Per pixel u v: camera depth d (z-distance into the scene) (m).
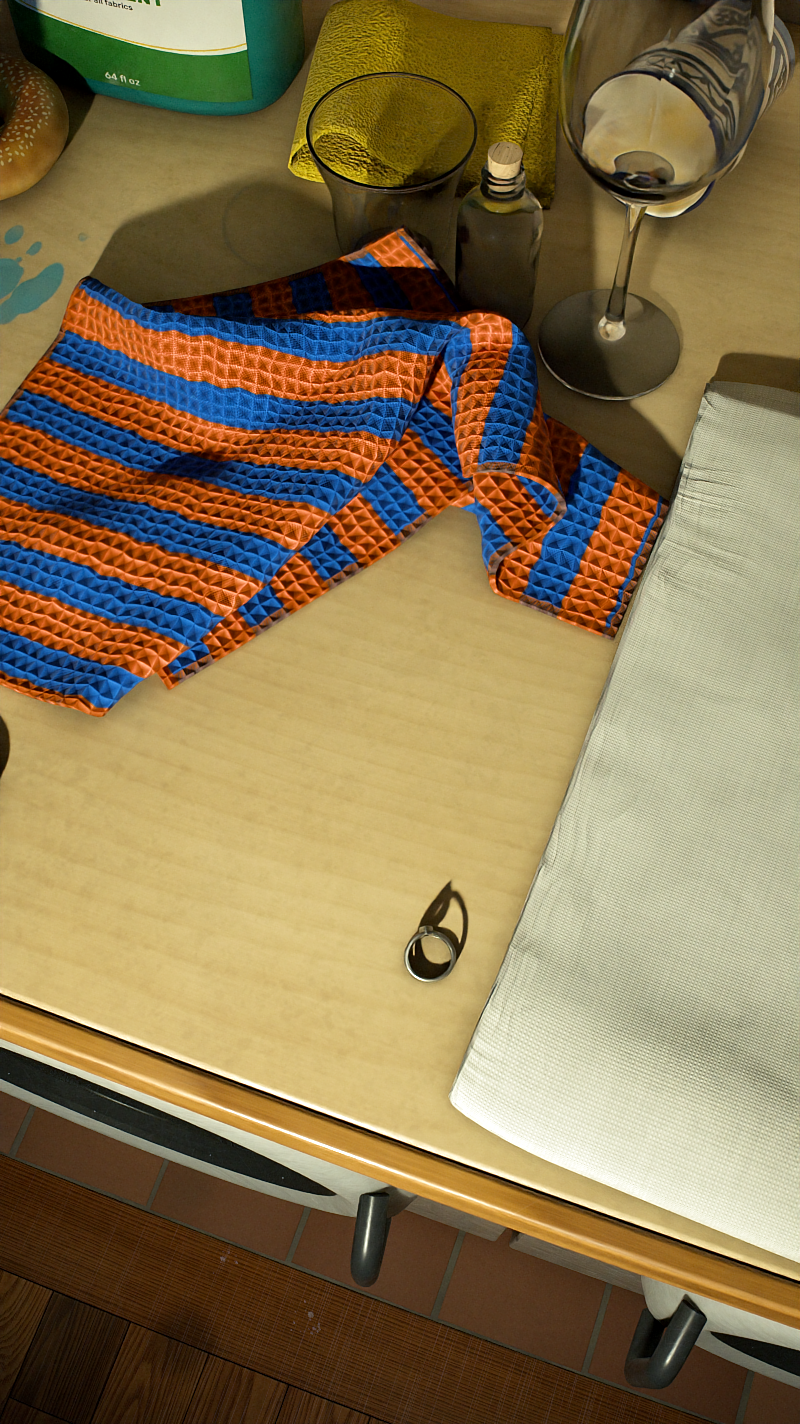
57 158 0.704
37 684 0.573
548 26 0.767
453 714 0.572
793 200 0.706
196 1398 1.253
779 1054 0.496
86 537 0.595
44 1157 1.351
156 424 0.635
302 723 0.570
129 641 0.572
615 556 0.598
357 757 0.563
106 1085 0.760
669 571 0.593
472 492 0.612
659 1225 0.481
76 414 0.638
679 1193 0.478
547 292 0.676
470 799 0.555
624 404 0.645
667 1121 0.484
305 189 0.708
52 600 0.589
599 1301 1.292
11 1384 1.257
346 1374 1.263
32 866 0.541
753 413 0.625
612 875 0.530
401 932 0.530
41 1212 1.327
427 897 0.536
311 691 0.576
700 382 0.651
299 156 0.707
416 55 0.731
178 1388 1.257
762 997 0.508
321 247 0.689
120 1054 0.508
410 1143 0.495
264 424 0.624
